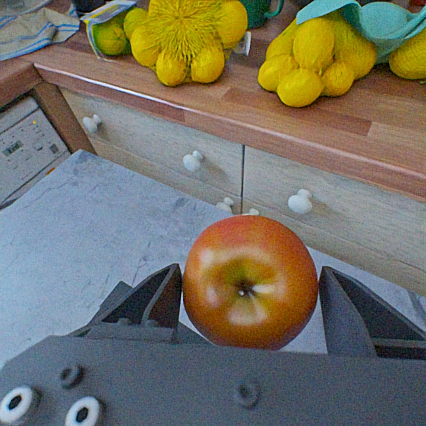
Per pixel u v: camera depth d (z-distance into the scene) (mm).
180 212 379
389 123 350
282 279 106
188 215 375
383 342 84
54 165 730
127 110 539
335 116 369
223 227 121
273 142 373
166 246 349
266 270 108
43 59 568
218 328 111
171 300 116
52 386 55
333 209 436
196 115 415
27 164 659
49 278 337
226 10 394
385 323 97
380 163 313
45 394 54
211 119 404
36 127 643
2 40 641
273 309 106
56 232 379
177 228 364
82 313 307
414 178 302
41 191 430
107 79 491
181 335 283
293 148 362
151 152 614
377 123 353
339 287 100
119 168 445
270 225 117
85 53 566
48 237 375
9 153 613
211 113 400
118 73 500
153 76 482
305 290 108
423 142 325
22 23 647
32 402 51
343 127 354
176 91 445
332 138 344
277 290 106
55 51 587
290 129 362
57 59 562
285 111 386
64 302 317
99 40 502
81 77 508
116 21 493
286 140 358
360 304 105
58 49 592
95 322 102
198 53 411
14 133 606
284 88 361
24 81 561
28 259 356
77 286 327
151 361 57
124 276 329
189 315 120
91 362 58
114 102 508
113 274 332
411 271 447
